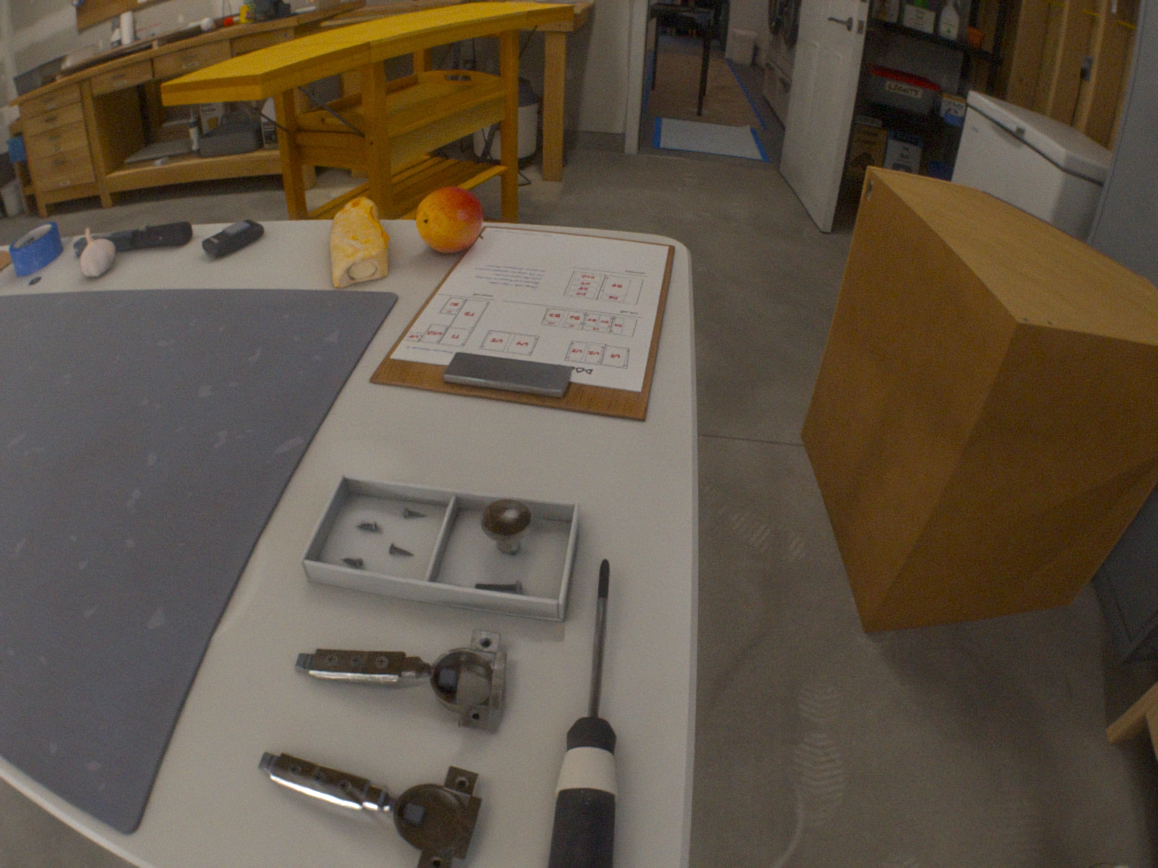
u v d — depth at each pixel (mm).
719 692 1120
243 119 3344
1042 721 1017
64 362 551
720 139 3731
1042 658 1134
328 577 380
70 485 420
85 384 522
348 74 2679
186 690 312
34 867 638
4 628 309
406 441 489
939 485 968
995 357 810
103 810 239
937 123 2635
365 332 593
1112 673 1076
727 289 2238
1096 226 1317
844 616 1247
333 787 273
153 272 709
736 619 1243
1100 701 1028
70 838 718
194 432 478
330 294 647
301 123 1553
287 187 1648
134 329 598
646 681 350
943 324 957
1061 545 1075
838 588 1301
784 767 1002
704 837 908
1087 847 779
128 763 266
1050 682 1085
